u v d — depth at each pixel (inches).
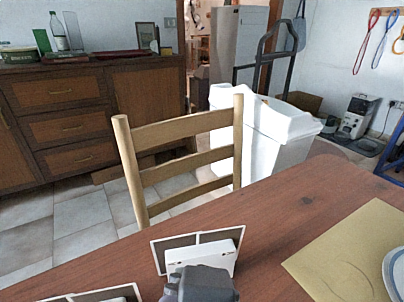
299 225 14.75
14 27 51.94
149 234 14.13
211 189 27.48
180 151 80.68
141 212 21.96
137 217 22.28
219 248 10.47
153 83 57.43
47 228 50.57
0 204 57.23
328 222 14.97
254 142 27.83
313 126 24.85
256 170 28.95
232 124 25.24
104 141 58.01
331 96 101.05
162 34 69.47
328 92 101.77
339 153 43.07
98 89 51.39
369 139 88.49
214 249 10.42
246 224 14.82
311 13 97.02
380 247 13.18
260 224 14.82
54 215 53.97
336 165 20.92
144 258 12.69
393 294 10.33
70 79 47.64
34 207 56.30
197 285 4.61
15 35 52.65
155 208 23.61
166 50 56.87
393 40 76.96
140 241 13.68
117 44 64.41
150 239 13.80
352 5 84.73
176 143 70.45
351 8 85.27
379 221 14.90
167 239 9.89
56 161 54.10
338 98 98.55
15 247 46.30
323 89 103.46
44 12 53.37
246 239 13.80
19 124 46.77
